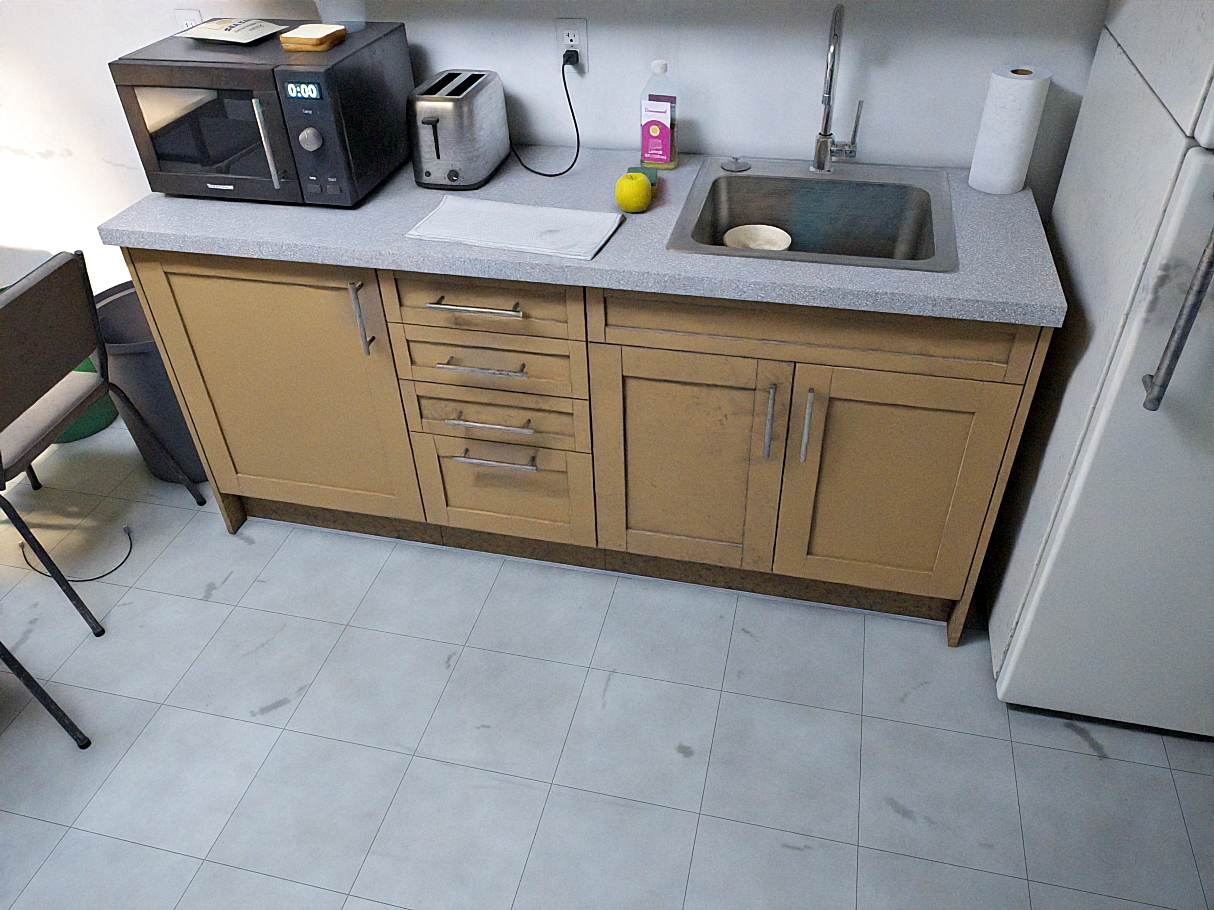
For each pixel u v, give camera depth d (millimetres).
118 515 2587
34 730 2018
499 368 1958
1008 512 2060
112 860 1773
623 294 1769
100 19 2319
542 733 1972
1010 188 1909
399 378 2047
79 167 2610
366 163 1968
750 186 2050
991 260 1677
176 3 2245
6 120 2573
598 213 1862
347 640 2196
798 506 1981
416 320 1924
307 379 2109
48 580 2389
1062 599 1741
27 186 2696
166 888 1725
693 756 1916
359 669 2125
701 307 1754
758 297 1660
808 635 2164
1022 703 1934
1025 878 1690
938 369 1706
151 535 2516
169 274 2018
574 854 1754
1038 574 1752
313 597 2312
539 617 2235
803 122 2063
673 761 1908
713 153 2154
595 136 2197
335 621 2246
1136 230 1437
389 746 1958
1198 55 1269
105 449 2839
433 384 2018
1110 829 1760
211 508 2599
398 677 2104
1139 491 1561
